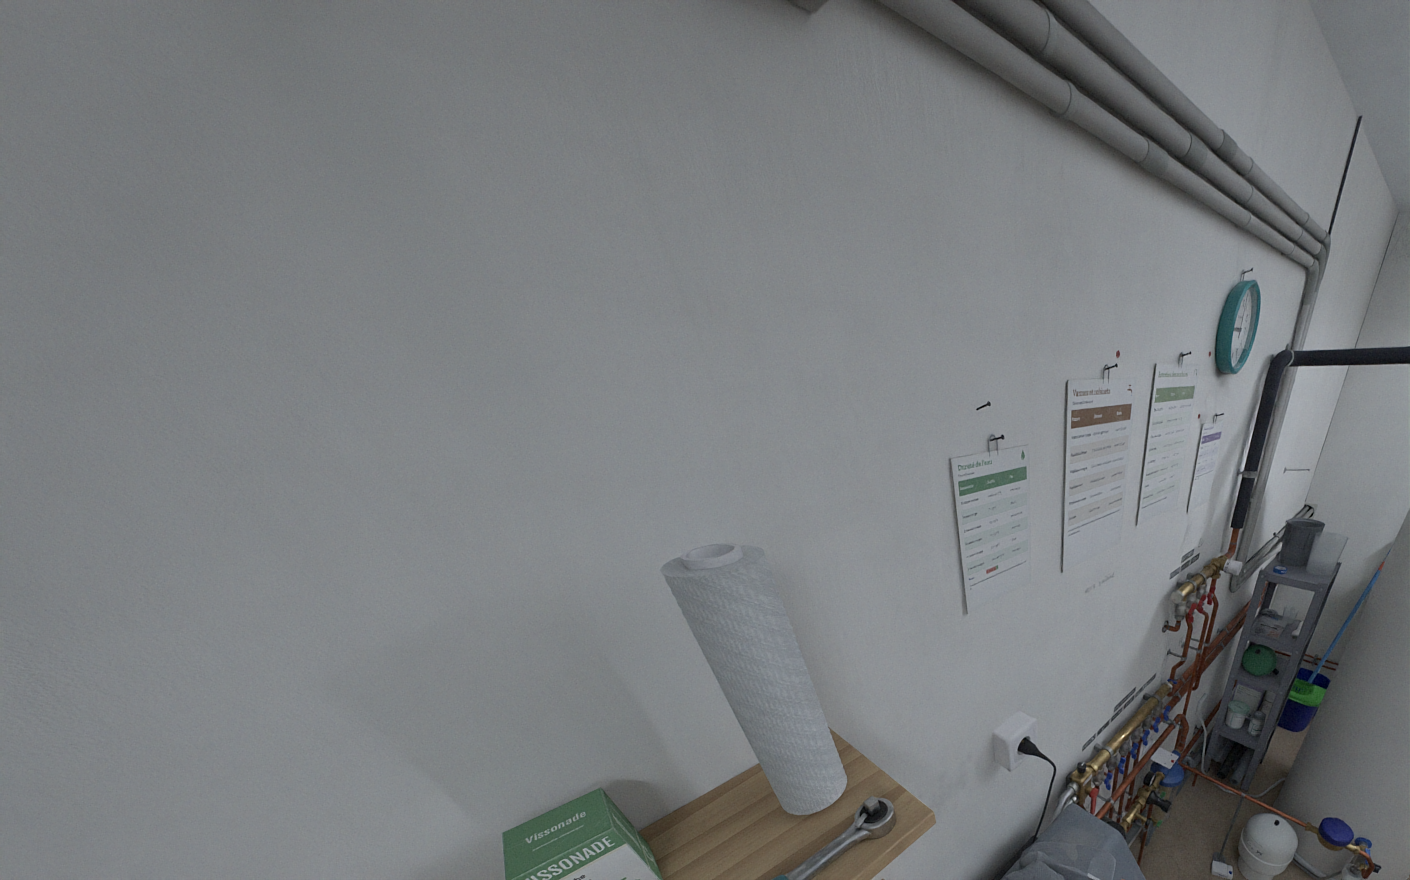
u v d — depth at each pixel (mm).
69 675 198
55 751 201
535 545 293
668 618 364
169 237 184
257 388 208
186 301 191
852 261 378
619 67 255
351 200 210
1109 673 1145
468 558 274
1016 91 437
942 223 426
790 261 346
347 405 226
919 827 402
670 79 270
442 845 308
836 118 338
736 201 311
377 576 251
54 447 181
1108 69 479
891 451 466
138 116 173
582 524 307
